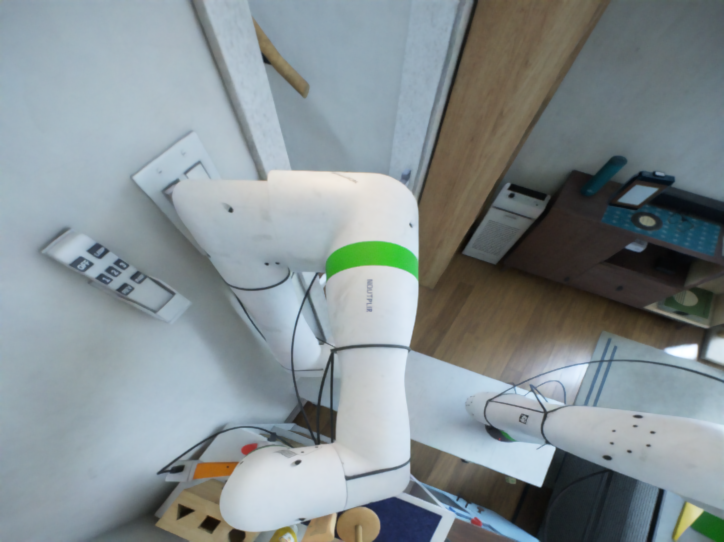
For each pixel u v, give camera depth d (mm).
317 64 756
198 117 258
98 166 217
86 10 171
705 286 1574
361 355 260
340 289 253
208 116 265
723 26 803
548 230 1314
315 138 967
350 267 243
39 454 311
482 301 1675
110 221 244
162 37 207
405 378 851
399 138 821
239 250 275
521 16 580
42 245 214
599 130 1120
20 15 153
